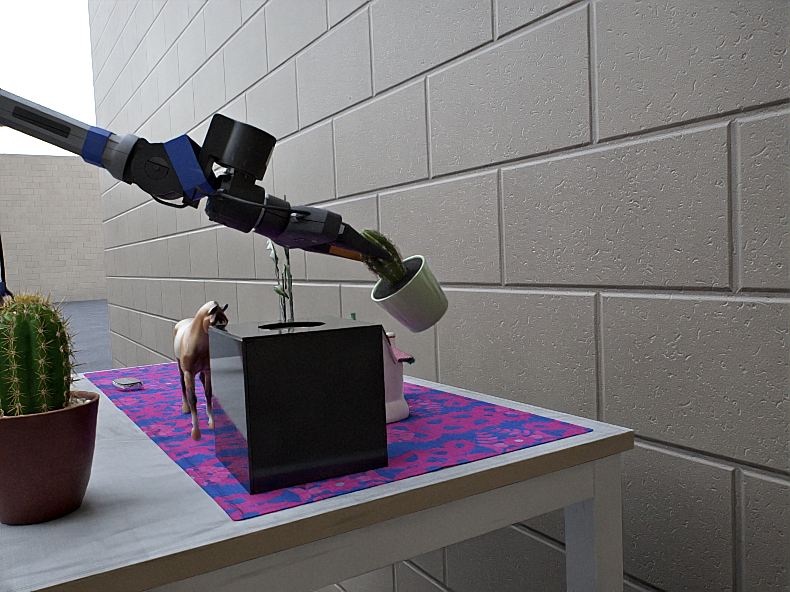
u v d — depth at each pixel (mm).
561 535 1033
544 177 1013
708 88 776
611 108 897
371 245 829
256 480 554
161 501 550
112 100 4233
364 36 1451
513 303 1092
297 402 568
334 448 586
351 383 591
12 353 506
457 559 1279
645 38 844
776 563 744
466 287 1198
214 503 540
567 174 973
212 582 475
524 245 1061
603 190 918
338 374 585
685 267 817
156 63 3136
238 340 554
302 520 501
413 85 1301
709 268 790
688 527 838
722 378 785
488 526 612
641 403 887
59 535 488
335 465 587
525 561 1110
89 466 541
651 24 836
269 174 1989
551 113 992
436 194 1259
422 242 1310
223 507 527
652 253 857
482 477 594
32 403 517
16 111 715
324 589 1841
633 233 880
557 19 969
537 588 1088
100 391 1056
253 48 2033
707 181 785
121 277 4387
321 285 1726
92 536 484
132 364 4247
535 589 1093
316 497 540
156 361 3595
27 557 453
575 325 979
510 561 1143
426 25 1250
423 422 768
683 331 826
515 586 1136
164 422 822
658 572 882
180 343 775
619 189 895
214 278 2553
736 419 774
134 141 738
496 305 1130
